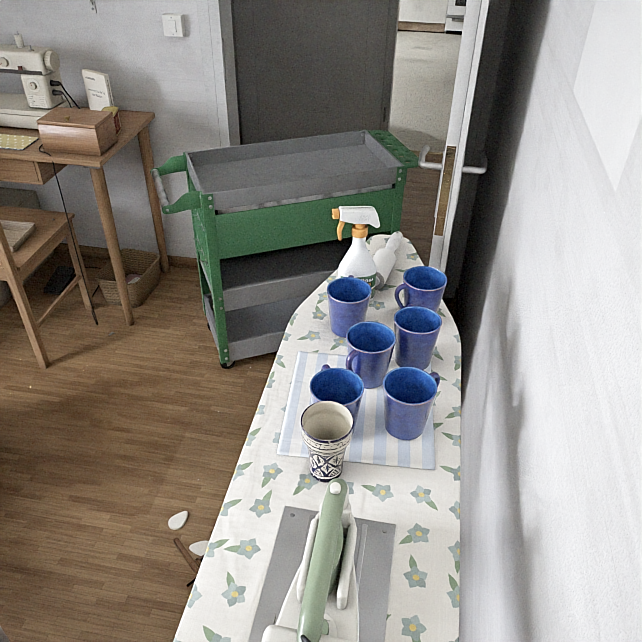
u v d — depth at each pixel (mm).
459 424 1091
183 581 1762
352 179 2088
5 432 2189
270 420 1093
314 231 2160
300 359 1216
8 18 2444
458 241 2671
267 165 2247
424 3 6421
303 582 785
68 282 2884
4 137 2318
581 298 798
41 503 1960
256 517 939
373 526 926
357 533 917
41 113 2338
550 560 792
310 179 2036
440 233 1597
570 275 867
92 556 1820
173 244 2959
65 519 1916
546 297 1000
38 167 2245
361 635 800
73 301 2799
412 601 839
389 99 3955
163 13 2323
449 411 1115
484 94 2287
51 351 2530
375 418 1097
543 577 815
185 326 2667
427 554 894
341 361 1213
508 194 1577
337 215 1238
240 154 2265
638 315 596
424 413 1013
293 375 1180
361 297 1281
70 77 2545
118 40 2416
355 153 2339
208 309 2498
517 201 1418
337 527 762
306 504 958
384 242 1572
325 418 977
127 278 2905
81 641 1629
